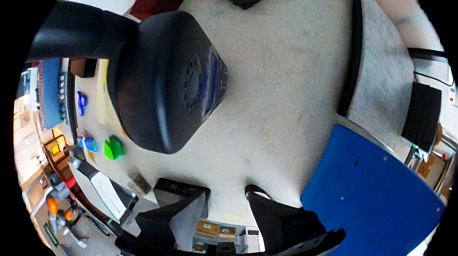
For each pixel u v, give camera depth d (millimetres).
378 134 148
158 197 214
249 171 224
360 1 65
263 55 156
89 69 126
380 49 90
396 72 97
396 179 54
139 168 231
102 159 231
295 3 118
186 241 71
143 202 1290
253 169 222
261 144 204
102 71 138
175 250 52
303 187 244
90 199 434
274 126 193
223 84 126
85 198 969
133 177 227
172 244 53
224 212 273
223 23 138
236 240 1658
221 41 149
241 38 147
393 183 57
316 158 216
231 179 231
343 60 148
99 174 420
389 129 143
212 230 1389
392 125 140
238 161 216
